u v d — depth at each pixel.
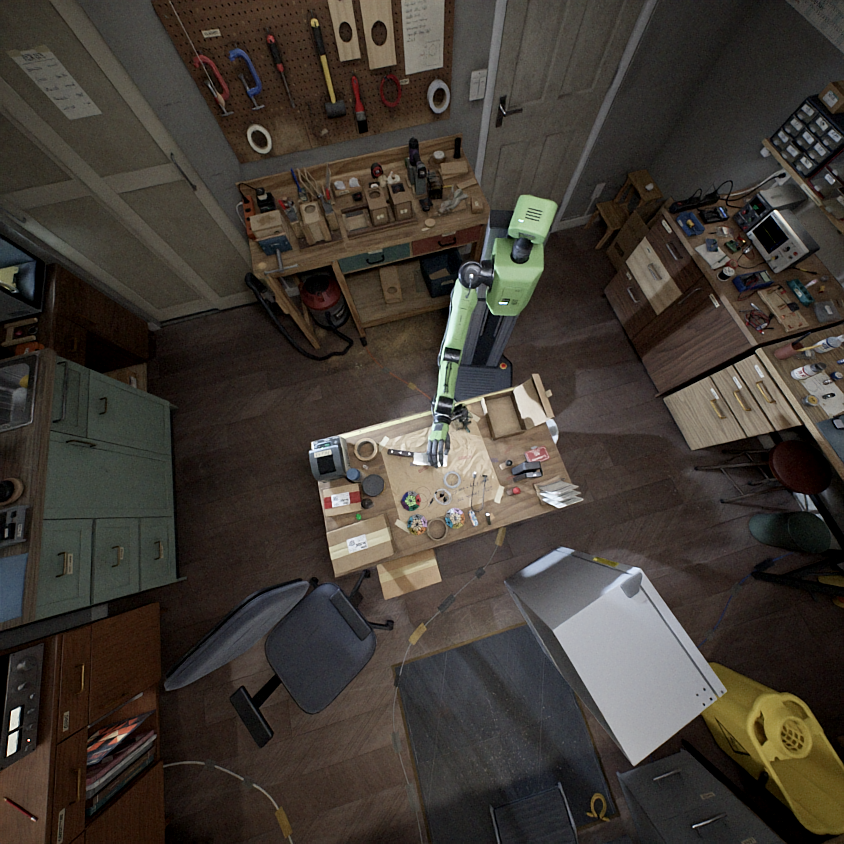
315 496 2.173
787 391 1.503
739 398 1.740
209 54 1.299
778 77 1.658
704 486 2.142
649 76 1.863
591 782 1.695
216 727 1.799
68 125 1.408
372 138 1.763
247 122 1.531
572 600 1.294
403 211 1.671
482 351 1.963
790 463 1.692
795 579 1.743
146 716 1.669
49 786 1.224
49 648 1.358
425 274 2.326
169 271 2.226
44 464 1.402
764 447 2.207
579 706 1.794
